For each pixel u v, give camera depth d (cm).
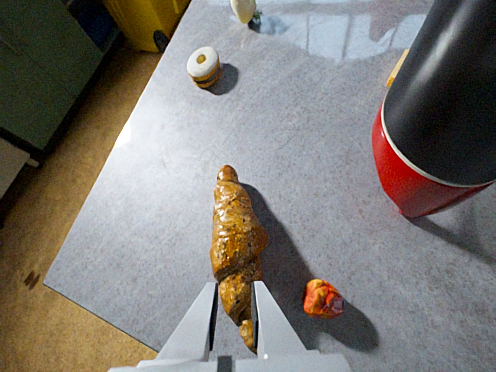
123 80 194.2
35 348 114.7
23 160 156.1
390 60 29.5
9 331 121.4
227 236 19.4
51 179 162.7
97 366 105.1
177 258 24.5
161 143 32.0
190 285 23.0
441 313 18.0
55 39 162.2
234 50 37.1
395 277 19.7
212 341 11.3
